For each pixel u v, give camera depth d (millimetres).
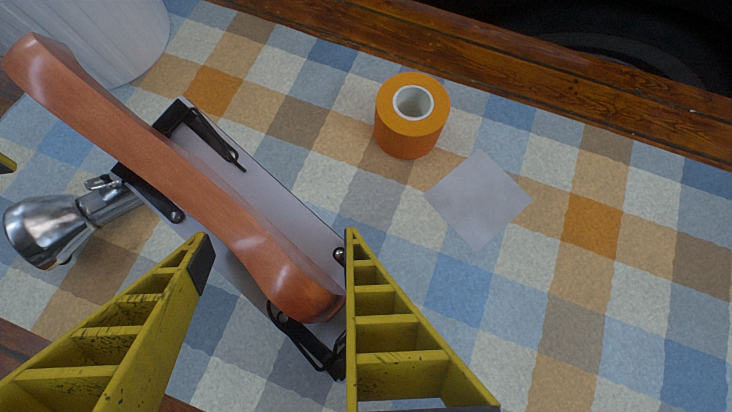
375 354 96
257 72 495
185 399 365
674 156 466
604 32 636
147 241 415
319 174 447
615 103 496
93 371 93
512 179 449
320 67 502
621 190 449
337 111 479
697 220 438
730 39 604
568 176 454
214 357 378
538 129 476
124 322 118
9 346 381
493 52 520
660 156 466
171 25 521
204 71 492
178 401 367
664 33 605
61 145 452
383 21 535
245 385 370
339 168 451
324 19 535
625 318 398
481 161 458
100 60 432
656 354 385
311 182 443
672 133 482
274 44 512
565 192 446
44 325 384
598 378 377
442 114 404
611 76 510
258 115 473
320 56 508
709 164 467
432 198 440
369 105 483
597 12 619
